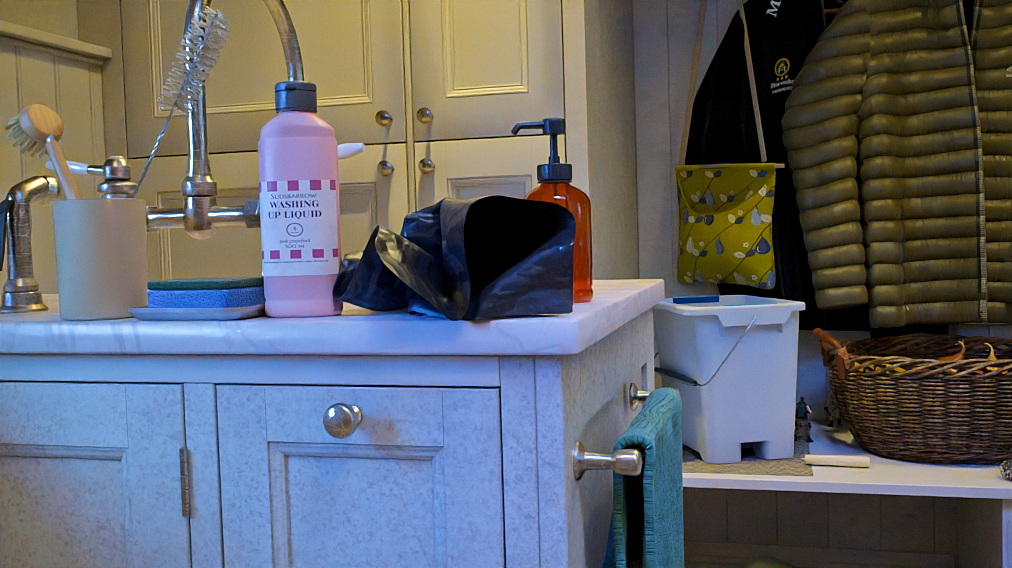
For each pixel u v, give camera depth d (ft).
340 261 3.043
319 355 2.914
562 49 6.606
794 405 7.089
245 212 3.365
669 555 3.158
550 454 2.744
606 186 7.264
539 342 2.684
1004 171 7.692
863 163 7.799
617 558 2.945
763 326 6.961
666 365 7.556
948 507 8.237
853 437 7.753
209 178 3.431
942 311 7.816
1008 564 6.273
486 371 2.780
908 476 6.517
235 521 3.016
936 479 6.420
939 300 7.837
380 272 2.936
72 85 7.212
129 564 3.140
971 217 7.611
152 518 3.093
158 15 7.408
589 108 6.663
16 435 3.211
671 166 8.680
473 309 2.752
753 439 7.025
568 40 6.577
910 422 6.732
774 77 8.207
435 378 2.821
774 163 8.016
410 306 2.854
